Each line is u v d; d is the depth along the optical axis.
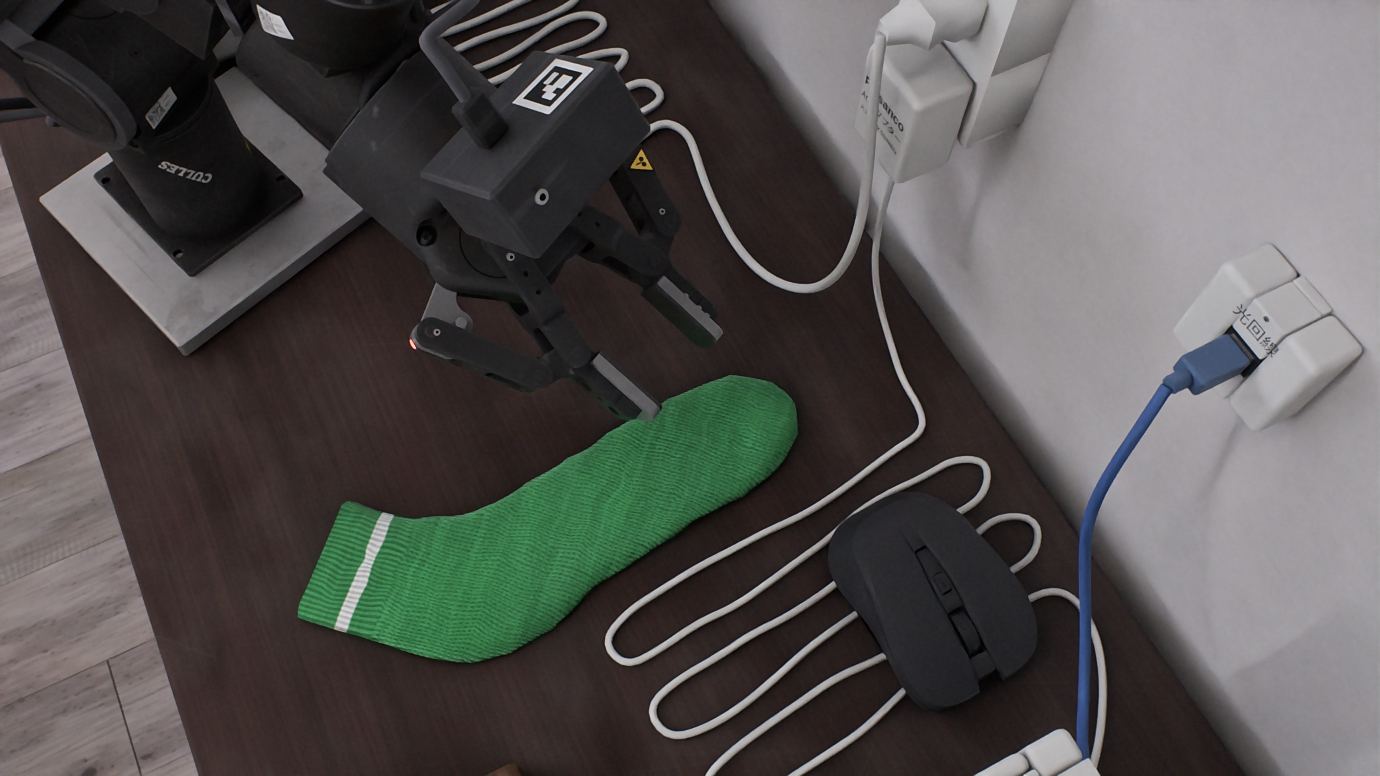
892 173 0.529
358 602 0.573
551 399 0.630
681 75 0.728
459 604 0.572
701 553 0.591
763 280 0.662
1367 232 0.378
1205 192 0.439
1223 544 0.521
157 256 0.656
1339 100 0.367
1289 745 0.538
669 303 0.520
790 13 0.700
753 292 0.659
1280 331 0.401
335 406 0.629
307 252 0.659
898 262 0.706
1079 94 0.483
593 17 0.745
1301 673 0.507
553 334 0.498
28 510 1.512
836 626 0.571
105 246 0.659
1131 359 0.527
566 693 0.561
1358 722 0.485
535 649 0.570
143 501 0.605
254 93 0.707
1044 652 0.568
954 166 0.599
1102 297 0.527
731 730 0.553
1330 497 0.445
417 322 0.651
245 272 0.651
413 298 0.658
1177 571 0.564
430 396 0.631
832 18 0.654
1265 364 0.414
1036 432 0.636
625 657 0.568
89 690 1.409
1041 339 0.591
